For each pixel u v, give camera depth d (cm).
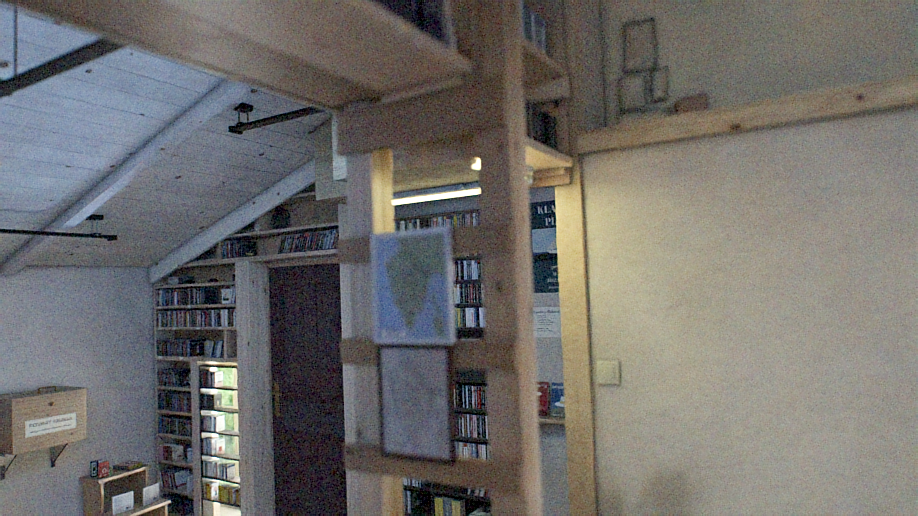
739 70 231.5
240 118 324.5
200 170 363.8
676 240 208.4
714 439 201.1
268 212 433.6
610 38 257.0
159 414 482.4
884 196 178.8
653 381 211.4
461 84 162.9
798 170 190.2
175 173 357.6
